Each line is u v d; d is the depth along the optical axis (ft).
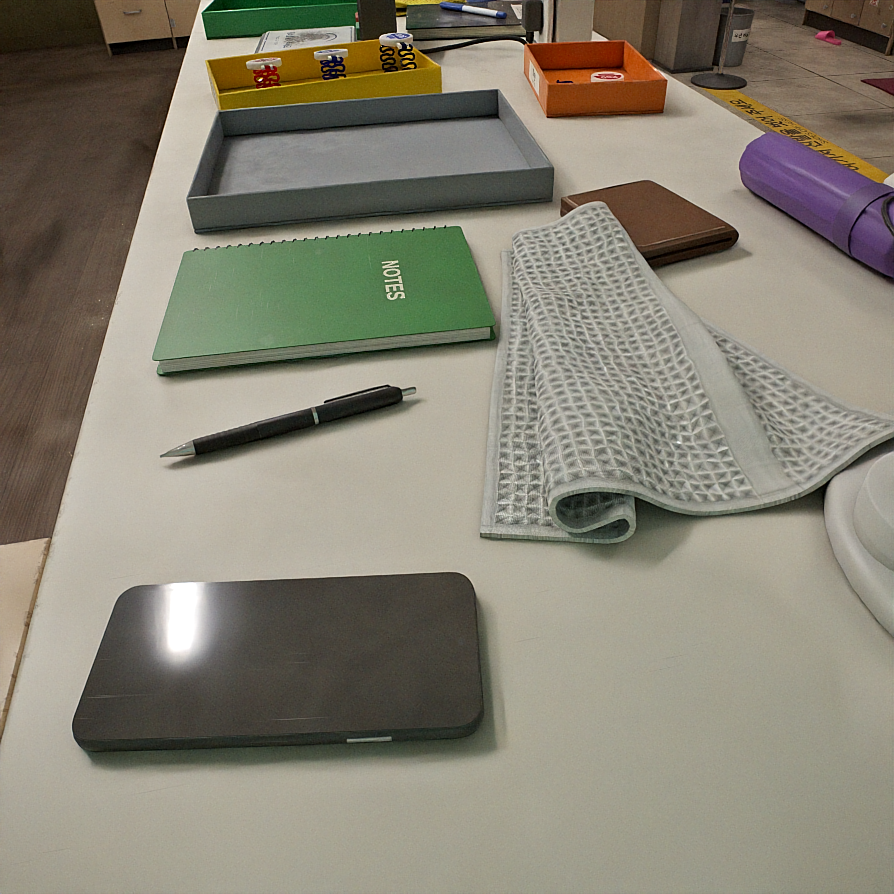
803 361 1.448
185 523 1.164
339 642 0.953
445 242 1.804
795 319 1.566
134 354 1.541
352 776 0.848
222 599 1.011
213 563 1.100
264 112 2.533
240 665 0.931
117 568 1.097
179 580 1.077
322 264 1.736
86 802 0.832
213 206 1.945
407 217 2.017
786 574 1.050
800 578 1.044
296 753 0.871
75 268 8.327
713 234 1.766
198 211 1.948
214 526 1.158
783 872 0.754
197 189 2.036
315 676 0.916
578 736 0.877
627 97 2.607
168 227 2.023
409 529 1.140
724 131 2.485
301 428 1.326
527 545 1.108
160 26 16.110
